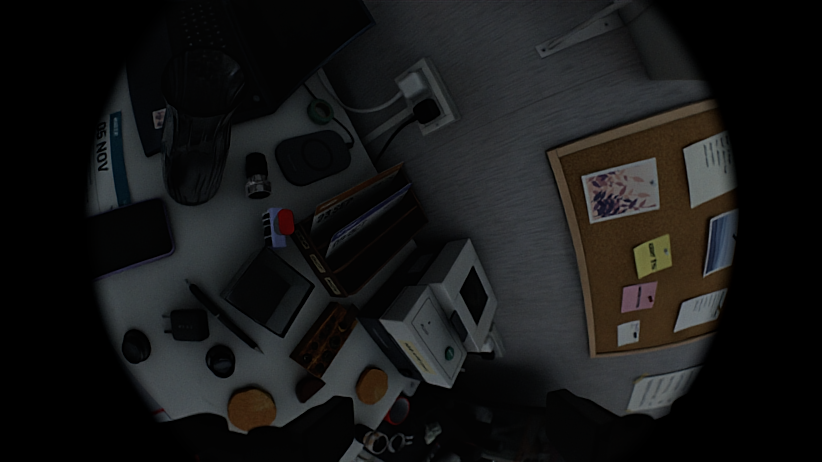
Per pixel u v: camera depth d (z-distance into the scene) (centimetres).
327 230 37.7
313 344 29.9
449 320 39.4
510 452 66.2
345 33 26.6
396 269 49.4
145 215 18.1
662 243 29.1
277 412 24.6
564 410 5.6
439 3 31.8
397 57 40.5
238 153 30.0
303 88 41.0
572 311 46.3
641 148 26.2
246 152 31.0
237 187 29.2
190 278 22.0
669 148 23.4
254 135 32.3
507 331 59.6
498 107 36.5
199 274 23.0
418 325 33.2
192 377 18.3
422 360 34.3
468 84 37.0
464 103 39.0
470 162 43.8
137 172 18.3
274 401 24.9
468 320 39.0
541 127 34.4
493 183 43.4
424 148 47.3
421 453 62.2
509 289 52.8
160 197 20.6
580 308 44.9
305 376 29.6
